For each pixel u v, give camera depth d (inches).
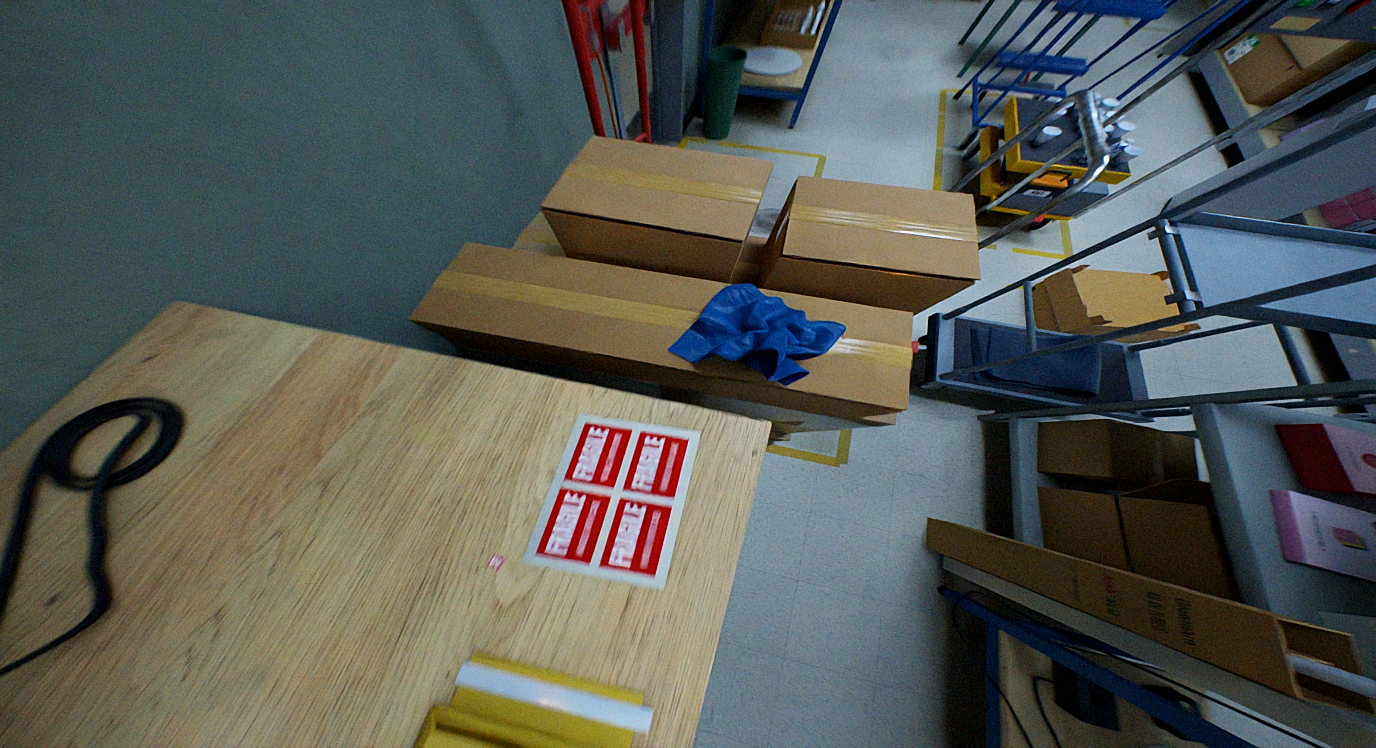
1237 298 21.14
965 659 35.47
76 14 9.51
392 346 11.99
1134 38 85.46
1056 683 28.12
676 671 8.27
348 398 11.21
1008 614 37.02
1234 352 49.67
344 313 19.06
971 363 40.86
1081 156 49.13
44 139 9.68
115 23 10.07
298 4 13.41
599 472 10.11
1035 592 29.36
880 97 76.03
